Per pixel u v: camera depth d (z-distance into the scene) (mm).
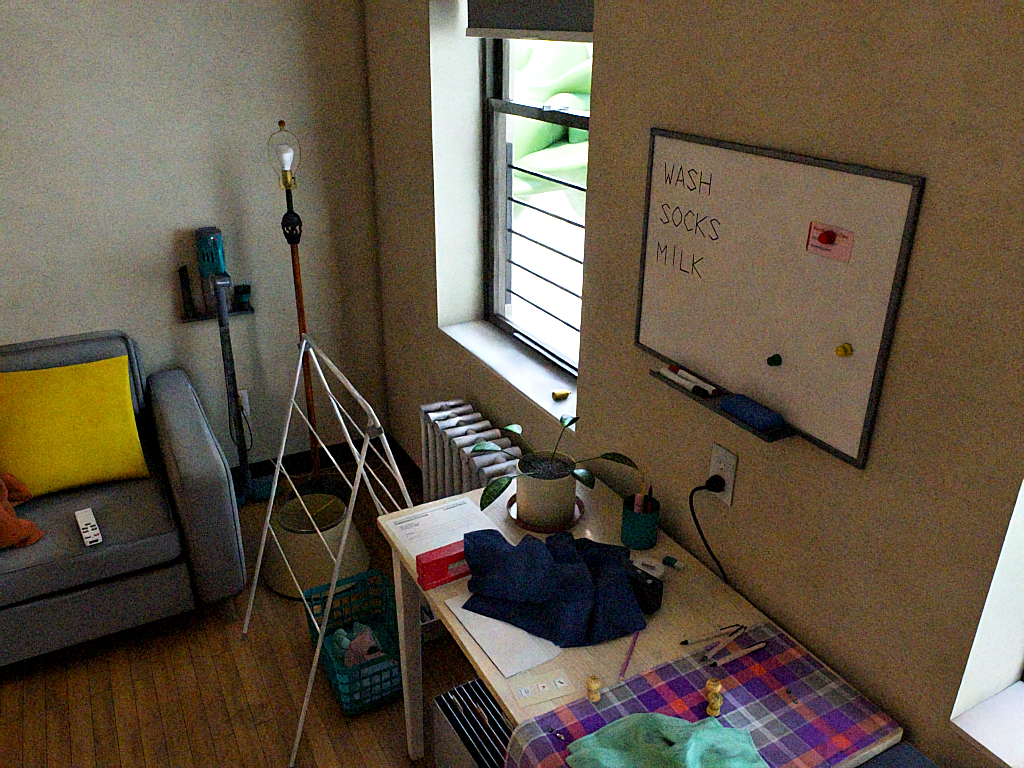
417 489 3413
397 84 2814
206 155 2892
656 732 1327
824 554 1462
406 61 2708
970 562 1206
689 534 1809
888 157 1201
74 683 2414
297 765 2156
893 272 1223
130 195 2823
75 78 2625
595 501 1975
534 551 1648
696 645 1524
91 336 2679
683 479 1790
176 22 2701
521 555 1642
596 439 2084
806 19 1283
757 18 1369
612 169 1808
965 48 1072
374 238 3302
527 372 2536
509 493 2005
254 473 3424
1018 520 1150
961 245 1127
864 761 1372
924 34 1118
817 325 1370
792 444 1481
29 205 2692
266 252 3116
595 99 1815
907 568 1308
